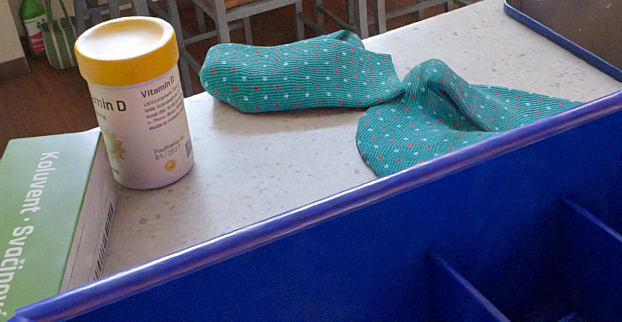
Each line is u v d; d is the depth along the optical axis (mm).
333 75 478
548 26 537
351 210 237
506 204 277
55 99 2140
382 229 246
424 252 261
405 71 508
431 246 262
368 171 418
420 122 449
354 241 241
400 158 415
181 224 387
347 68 487
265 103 463
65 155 369
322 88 469
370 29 2432
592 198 306
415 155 412
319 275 238
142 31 391
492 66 509
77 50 374
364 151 428
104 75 368
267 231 224
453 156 260
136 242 377
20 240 319
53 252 312
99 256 357
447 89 430
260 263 223
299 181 413
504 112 450
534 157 277
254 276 224
